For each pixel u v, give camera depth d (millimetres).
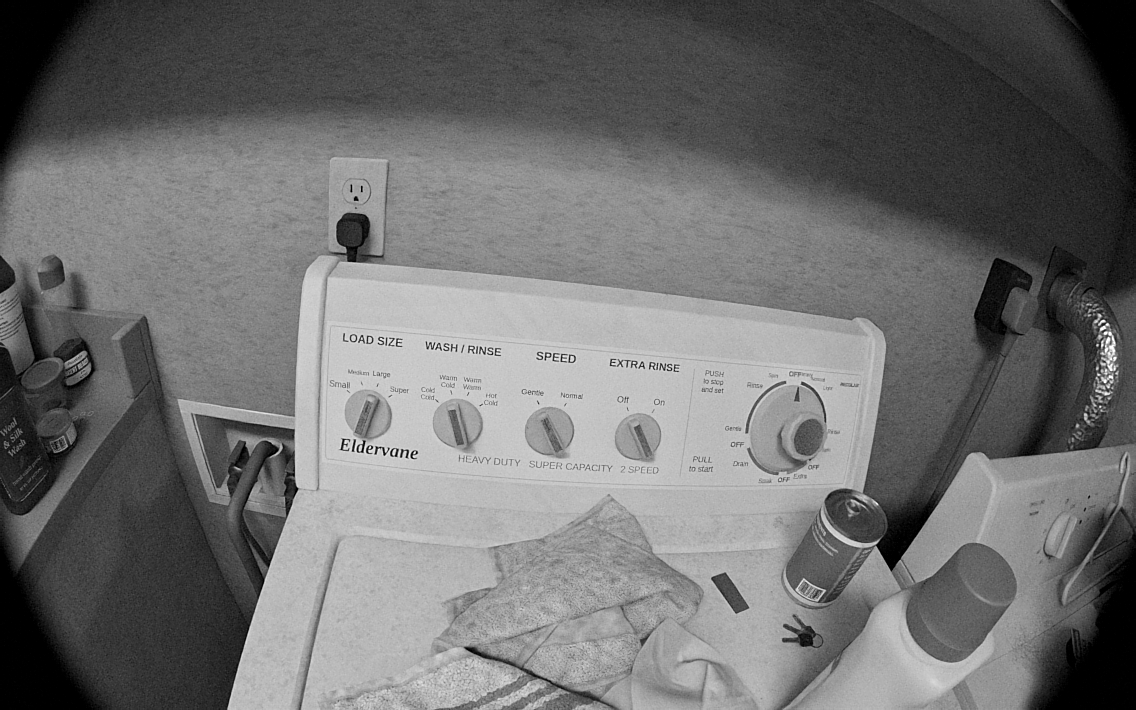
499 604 404
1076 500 460
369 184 559
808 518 601
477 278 559
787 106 553
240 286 600
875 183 605
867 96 547
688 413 577
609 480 570
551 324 549
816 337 595
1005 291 647
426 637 400
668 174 587
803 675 399
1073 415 636
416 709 323
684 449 579
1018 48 424
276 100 497
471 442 540
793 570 485
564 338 552
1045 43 351
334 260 537
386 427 526
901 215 629
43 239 509
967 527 435
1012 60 482
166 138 490
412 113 528
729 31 507
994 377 692
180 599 685
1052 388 847
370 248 593
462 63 508
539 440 548
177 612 666
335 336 518
